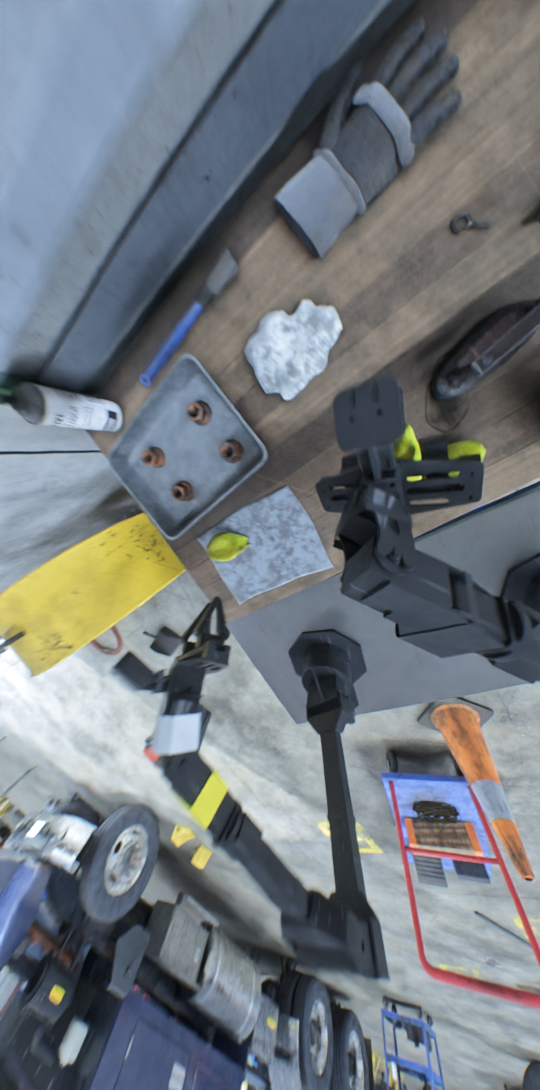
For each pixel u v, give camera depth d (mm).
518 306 291
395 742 1729
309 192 309
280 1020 3287
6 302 118
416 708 1589
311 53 263
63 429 625
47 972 2218
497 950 2264
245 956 3343
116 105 84
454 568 163
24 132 78
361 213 312
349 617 594
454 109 257
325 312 350
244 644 715
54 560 732
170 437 501
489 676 542
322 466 442
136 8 68
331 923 237
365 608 575
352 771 1951
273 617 656
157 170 298
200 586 605
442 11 241
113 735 2923
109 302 399
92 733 3082
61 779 4108
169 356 446
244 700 2024
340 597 584
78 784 3928
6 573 1275
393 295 340
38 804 5228
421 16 246
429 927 2450
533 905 1900
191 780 255
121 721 2744
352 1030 3683
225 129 286
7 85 72
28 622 726
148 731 2642
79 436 690
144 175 296
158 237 355
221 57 241
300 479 460
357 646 603
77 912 2718
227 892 3709
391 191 304
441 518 413
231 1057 2705
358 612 584
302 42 251
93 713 2883
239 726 2157
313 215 315
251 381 430
